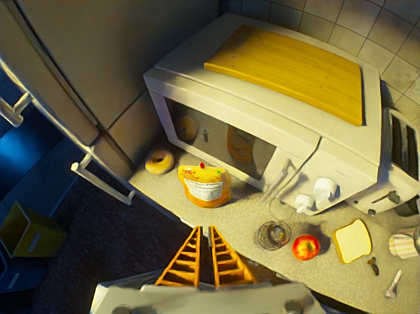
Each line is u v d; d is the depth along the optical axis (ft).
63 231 4.116
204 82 1.058
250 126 1.004
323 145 0.857
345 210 1.556
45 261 3.894
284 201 1.551
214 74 1.083
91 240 4.234
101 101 1.159
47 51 0.680
